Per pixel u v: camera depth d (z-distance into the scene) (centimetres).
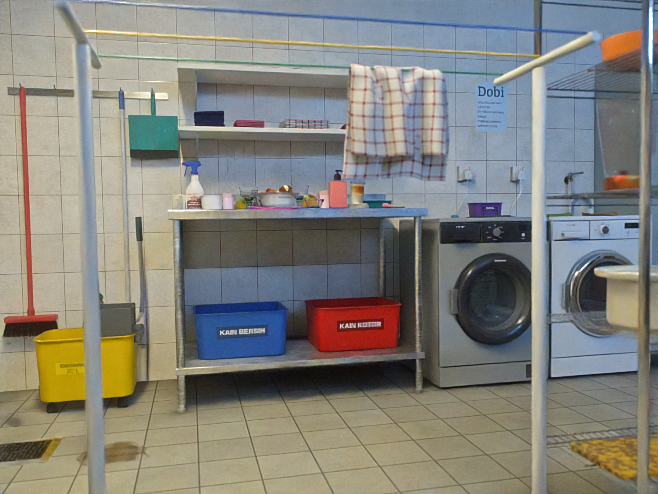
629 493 179.6
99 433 127.8
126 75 309.5
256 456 212.1
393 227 346.4
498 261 289.9
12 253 300.9
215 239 323.5
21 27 297.4
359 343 293.2
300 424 245.3
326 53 332.9
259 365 269.5
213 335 276.4
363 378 316.8
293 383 309.0
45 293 305.3
